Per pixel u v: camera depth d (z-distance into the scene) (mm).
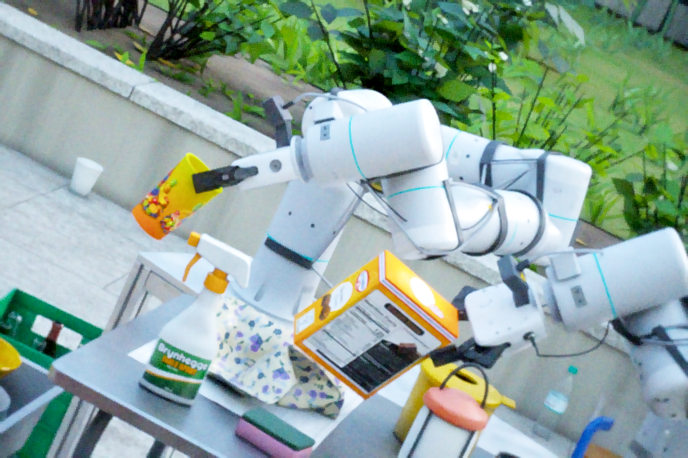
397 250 3147
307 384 2970
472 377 3094
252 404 2917
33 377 3221
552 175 3428
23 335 4622
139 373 2839
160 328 3067
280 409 2950
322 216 3647
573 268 2870
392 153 3064
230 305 3040
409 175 3137
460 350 2896
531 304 2897
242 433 2772
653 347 2884
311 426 2940
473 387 3047
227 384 2920
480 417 2728
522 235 3310
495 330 2889
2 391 3187
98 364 2801
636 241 2891
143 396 2760
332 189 3636
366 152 3072
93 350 2845
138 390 2773
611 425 2935
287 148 3123
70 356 2782
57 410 4292
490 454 3197
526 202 3335
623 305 2874
